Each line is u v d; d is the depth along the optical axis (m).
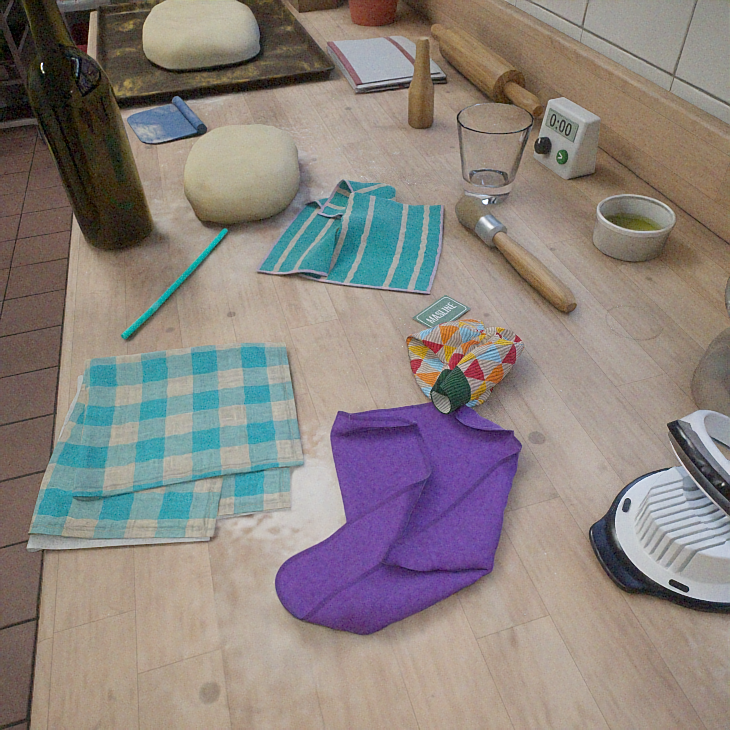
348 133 0.911
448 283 0.639
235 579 0.410
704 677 0.358
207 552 0.425
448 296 0.620
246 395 0.521
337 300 0.624
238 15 1.197
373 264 0.664
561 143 0.784
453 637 0.378
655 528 0.391
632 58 0.793
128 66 1.150
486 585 0.402
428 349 0.561
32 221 2.521
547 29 0.918
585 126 0.744
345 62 1.076
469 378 0.503
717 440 0.428
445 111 0.959
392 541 0.413
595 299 0.612
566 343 0.567
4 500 1.541
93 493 0.449
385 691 0.357
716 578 0.385
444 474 0.464
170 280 0.657
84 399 0.516
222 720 0.349
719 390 0.478
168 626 0.389
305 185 0.800
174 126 0.937
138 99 1.006
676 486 0.407
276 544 0.428
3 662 1.255
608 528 0.421
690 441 0.345
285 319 0.604
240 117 0.966
